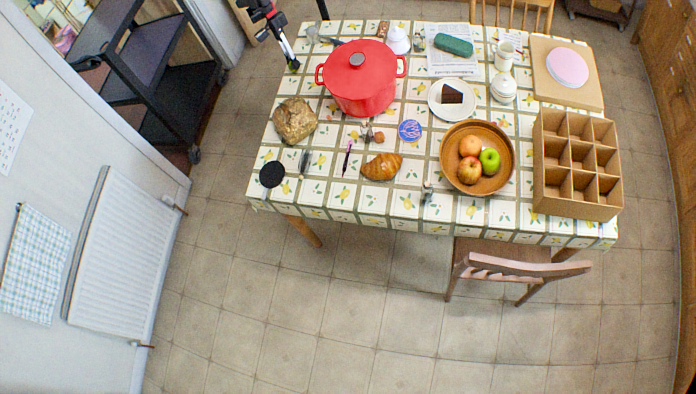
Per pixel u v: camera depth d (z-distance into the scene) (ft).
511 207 3.342
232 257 6.572
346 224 6.331
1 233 3.124
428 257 5.761
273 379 5.475
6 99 3.063
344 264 6.048
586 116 3.096
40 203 3.852
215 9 7.549
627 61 6.194
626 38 6.437
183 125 7.407
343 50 4.051
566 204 2.898
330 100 4.379
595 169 2.876
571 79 3.548
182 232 7.063
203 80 7.847
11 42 2.959
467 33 4.329
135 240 5.605
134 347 5.816
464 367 4.890
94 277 4.636
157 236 6.168
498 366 4.747
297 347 5.631
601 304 4.596
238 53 8.707
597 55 6.459
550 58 3.728
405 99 4.147
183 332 6.156
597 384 4.056
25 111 3.431
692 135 3.926
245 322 5.999
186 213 7.152
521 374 4.581
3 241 3.153
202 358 5.868
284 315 5.908
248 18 8.175
